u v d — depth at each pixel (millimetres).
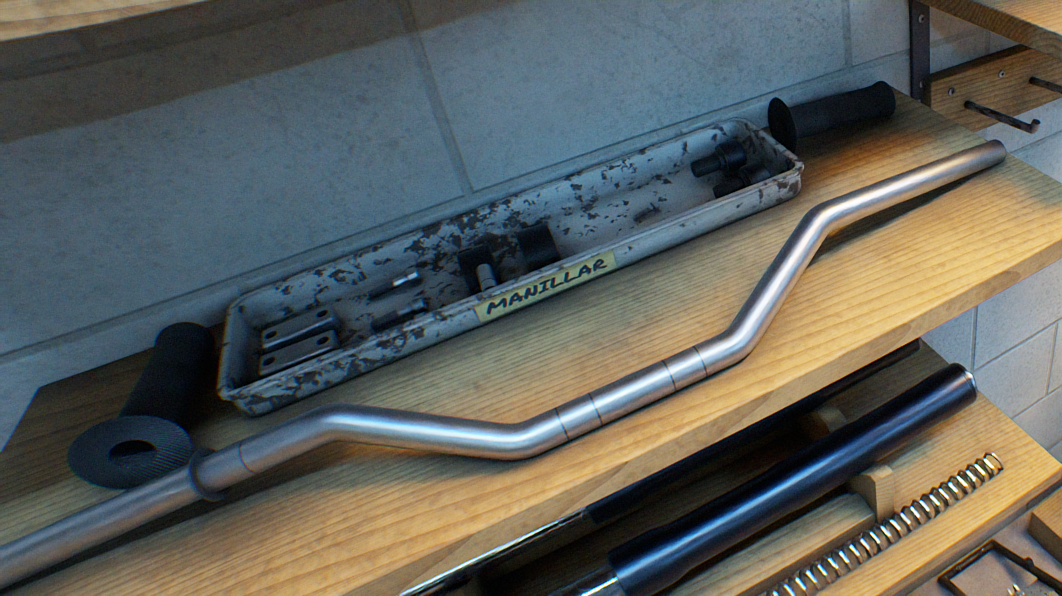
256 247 535
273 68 495
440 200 611
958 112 899
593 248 556
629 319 531
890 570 706
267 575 356
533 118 631
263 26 480
